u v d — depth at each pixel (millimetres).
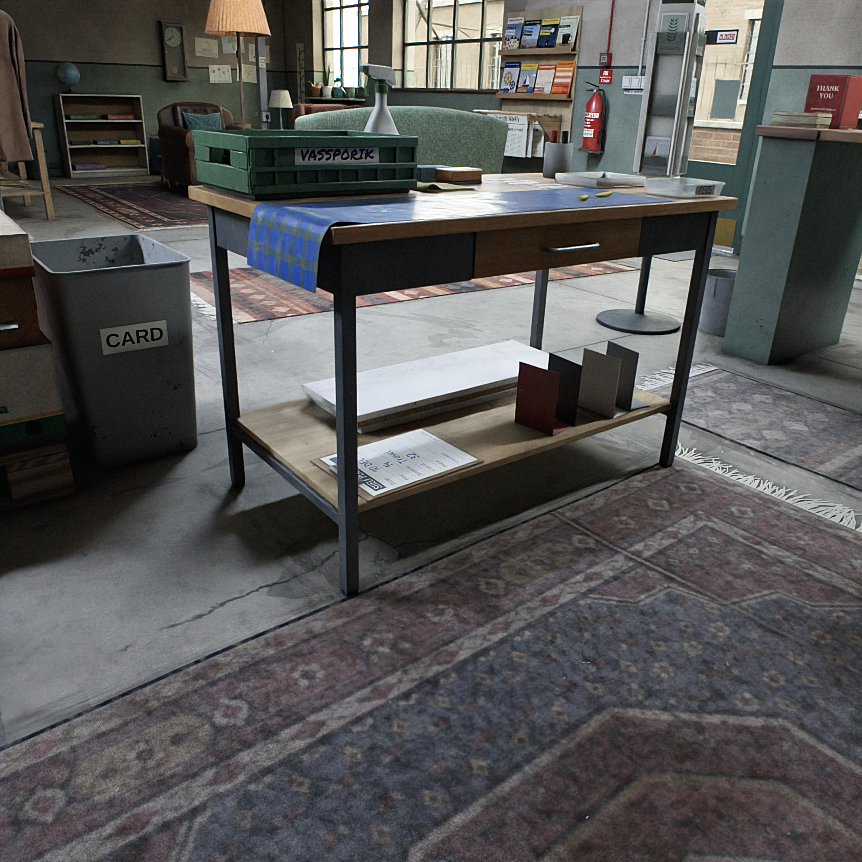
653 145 3187
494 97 7005
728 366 3024
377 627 1452
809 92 2888
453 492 1971
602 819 1072
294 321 3399
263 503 1883
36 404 1769
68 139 8722
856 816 1086
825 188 2845
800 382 2876
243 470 1942
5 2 7893
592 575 1638
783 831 1061
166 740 1177
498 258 1468
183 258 1982
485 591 1571
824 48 4600
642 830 1057
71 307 1800
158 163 9185
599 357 1934
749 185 5206
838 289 3210
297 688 1294
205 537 1729
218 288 1729
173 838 1020
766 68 4931
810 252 2945
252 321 3367
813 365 3079
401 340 3188
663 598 1569
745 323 3086
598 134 6029
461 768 1149
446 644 1413
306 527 1786
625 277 4533
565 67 6221
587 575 1637
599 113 5957
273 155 1440
